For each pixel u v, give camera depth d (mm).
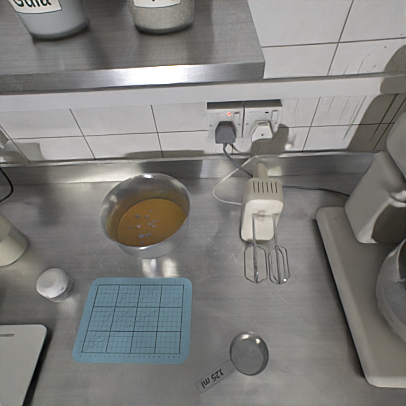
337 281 573
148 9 328
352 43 528
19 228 739
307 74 577
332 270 596
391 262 435
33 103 612
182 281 620
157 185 723
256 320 564
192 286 615
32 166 771
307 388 490
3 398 493
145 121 676
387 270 440
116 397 497
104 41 347
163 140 725
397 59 553
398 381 454
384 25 504
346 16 491
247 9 388
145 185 722
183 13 342
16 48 346
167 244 602
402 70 571
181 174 799
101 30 369
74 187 820
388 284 430
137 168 778
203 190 785
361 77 566
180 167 775
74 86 318
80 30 372
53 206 779
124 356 534
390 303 426
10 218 761
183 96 598
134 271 645
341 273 569
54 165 768
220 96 598
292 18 493
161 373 516
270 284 608
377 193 516
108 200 665
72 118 668
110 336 557
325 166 770
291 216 715
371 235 565
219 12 387
